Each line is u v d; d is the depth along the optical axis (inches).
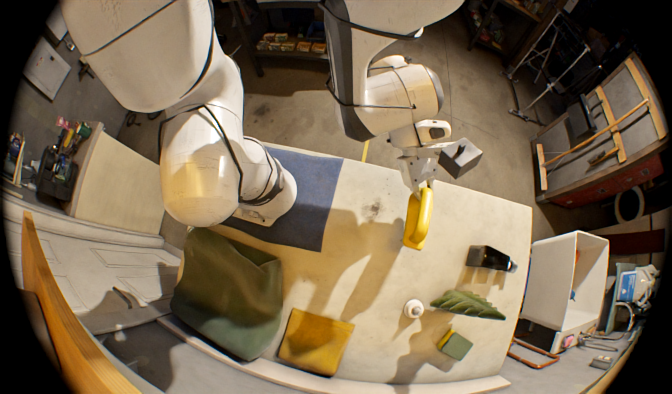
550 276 25.84
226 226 21.51
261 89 69.02
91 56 2.04
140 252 39.35
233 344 15.20
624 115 15.68
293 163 23.32
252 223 21.57
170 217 56.80
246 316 17.55
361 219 21.77
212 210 7.92
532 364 15.33
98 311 11.48
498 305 18.71
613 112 20.84
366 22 5.57
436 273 20.16
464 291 17.86
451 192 22.49
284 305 19.40
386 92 11.31
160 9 2.63
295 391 13.87
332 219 21.78
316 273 20.34
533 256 33.01
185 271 19.70
